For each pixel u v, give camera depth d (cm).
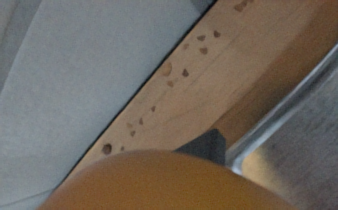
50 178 30.5
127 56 19.5
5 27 10.0
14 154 19.5
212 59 18.0
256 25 16.1
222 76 17.6
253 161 15.9
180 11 19.3
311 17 14.0
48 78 15.2
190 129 19.1
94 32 14.7
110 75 20.2
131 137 22.6
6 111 14.6
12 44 11.2
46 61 13.8
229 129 17.2
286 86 15.0
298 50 14.5
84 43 14.9
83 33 14.1
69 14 12.2
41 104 16.8
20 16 10.3
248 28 16.4
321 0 13.5
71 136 24.6
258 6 16.0
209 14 18.1
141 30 17.9
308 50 14.2
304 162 14.0
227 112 17.3
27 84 14.2
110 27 15.3
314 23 13.9
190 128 19.1
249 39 16.4
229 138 17.2
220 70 17.6
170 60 20.1
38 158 23.4
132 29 17.1
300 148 14.1
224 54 17.5
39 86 15.1
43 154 23.5
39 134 19.9
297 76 14.6
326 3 13.3
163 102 20.5
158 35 20.1
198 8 20.9
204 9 21.8
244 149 15.9
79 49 15.0
